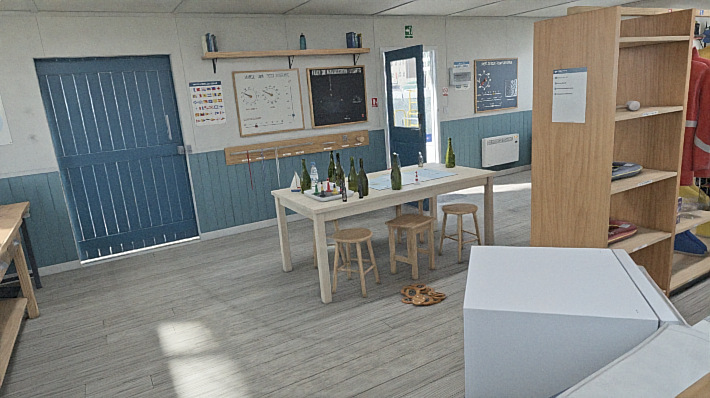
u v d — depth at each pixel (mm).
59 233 4512
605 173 2482
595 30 2386
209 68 4955
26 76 4177
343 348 2832
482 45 6827
